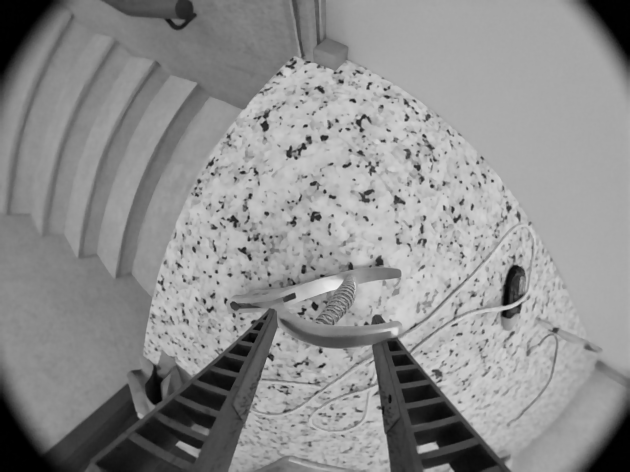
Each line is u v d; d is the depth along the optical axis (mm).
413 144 190
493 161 175
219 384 69
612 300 101
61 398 206
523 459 237
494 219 193
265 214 202
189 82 708
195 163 916
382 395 72
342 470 240
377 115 188
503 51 63
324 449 238
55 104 383
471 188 191
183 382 229
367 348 211
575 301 187
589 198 80
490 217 193
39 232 475
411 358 79
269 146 195
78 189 611
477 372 214
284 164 197
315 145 194
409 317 207
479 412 225
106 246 810
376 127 190
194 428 200
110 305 677
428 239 198
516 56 59
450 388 217
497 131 133
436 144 188
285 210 201
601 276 105
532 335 206
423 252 200
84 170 599
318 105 189
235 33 265
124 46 447
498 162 169
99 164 606
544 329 204
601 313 131
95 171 600
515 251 195
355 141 192
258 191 200
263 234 203
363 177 195
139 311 830
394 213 197
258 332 99
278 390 222
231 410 51
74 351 348
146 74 557
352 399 221
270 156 196
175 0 128
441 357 211
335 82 186
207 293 212
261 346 91
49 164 431
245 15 202
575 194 93
